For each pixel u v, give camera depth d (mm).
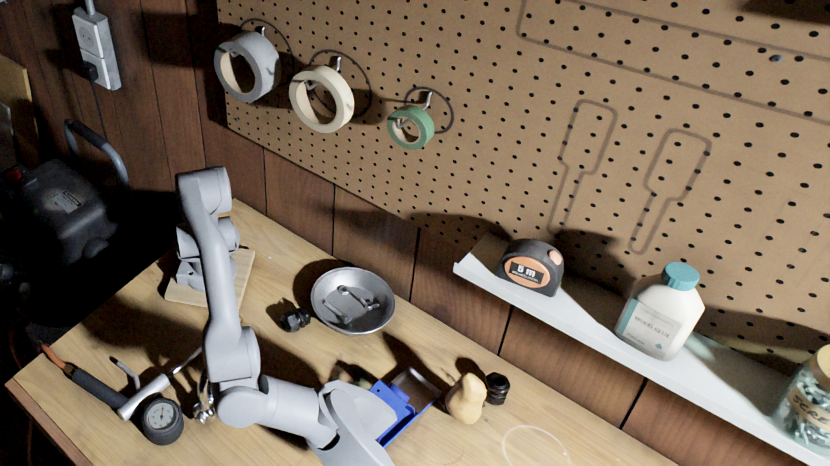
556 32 816
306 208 1405
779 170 738
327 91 1137
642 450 1093
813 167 717
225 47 1158
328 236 1402
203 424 1161
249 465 1127
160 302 1384
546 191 941
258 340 1295
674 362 875
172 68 1487
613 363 1058
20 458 2136
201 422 1159
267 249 1456
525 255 935
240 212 1544
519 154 939
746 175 761
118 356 1303
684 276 808
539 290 958
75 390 1261
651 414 1062
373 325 1290
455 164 1026
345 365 1239
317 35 1086
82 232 1640
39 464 2115
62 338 1347
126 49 1584
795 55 677
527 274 948
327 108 1159
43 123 2202
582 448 1101
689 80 747
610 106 818
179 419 1159
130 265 2318
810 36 663
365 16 999
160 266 1453
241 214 1539
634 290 854
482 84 921
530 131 908
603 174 870
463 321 1245
